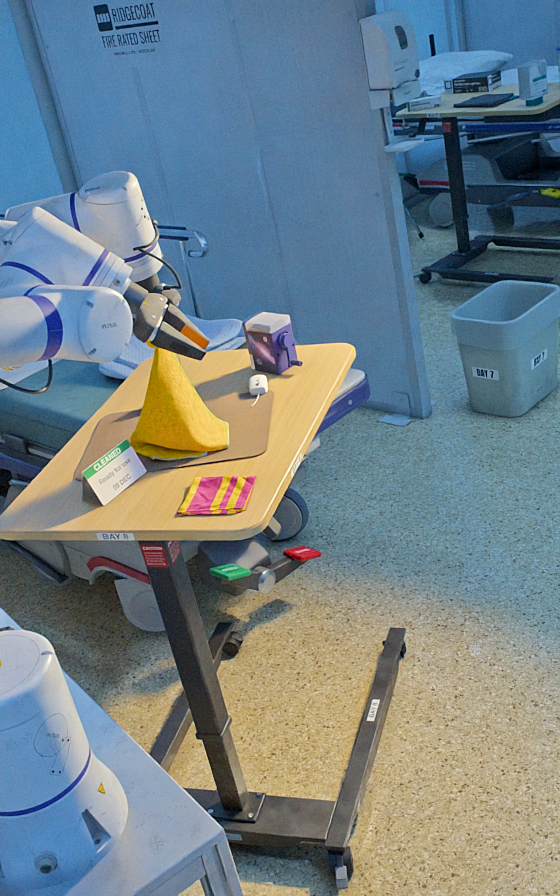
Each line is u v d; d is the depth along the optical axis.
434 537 3.125
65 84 4.332
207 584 2.857
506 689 2.491
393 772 2.325
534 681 2.497
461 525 3.155
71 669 2.887
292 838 2.124
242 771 2.416
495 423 3.691
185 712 2.521
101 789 1.355
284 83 3.527
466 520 3.174
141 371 2.381
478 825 2.151
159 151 4.128
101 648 2.947
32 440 2.768
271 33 3.463
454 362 4.221
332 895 2.068
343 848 2.073
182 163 4.069
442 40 6.318
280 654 2.771
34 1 4.215
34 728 1.240
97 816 1.334
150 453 1.952
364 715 2.394
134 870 1.309
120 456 1.883
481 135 5.700
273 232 3.903
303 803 2.194
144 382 2.318
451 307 4.765
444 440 3.652
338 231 3.680
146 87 4.003
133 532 1.743
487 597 2.819
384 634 2.762
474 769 2.288
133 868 1.312
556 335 3.747
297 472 3.036
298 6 3.337
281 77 3.524
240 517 1.713
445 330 4.537
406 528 3.198
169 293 1.821
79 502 1.868
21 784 1.259
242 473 1.848
